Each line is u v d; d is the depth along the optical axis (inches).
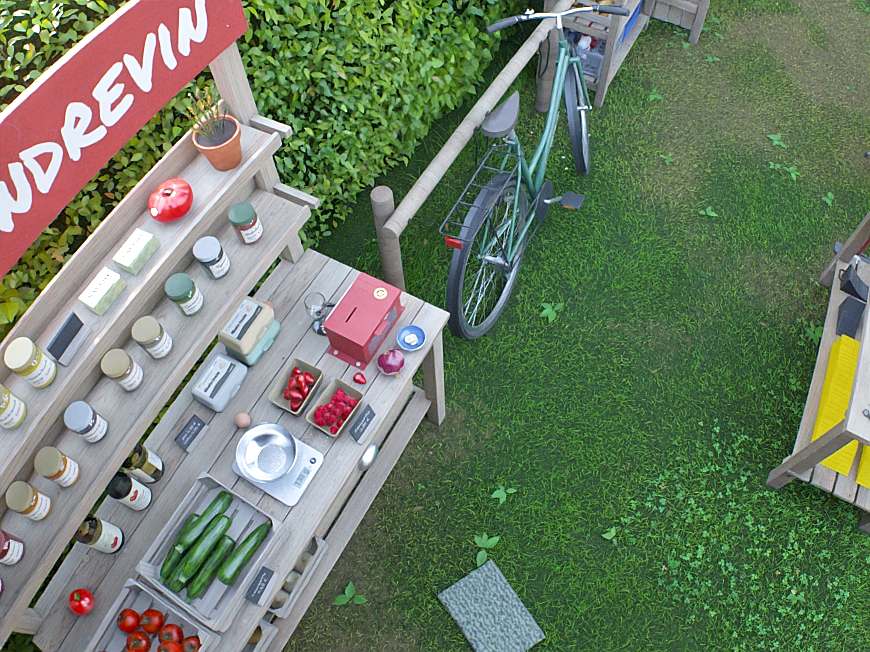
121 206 51.76
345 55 84.25
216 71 54.40
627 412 105.08
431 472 101.19
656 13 153.45
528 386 107.39
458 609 89.96
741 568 91.58
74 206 63.12
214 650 58.76
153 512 65.80
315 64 79.57
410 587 92.55
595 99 139.23
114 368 54.23
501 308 113.91
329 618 90.45
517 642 87.36
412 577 93.27
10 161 36.83
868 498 87.30
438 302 116.32
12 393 44.20
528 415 105.40
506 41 153.16
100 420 53.88
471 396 107.33
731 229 123.13
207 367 71.11
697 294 115.85
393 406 72.03
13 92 53.91
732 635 86.66
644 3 152.85
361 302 71.77
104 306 49.34
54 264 62.67
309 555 84.06
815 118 139.67
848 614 86.37
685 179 129.68
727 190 128.17
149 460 64.11
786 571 90.10
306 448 68.46
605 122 137.58
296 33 73.17
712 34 155.62
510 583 92.42
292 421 70.76
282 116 90.65
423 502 98.87
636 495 98.22
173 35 45.03
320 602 91.62
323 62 82.65
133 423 55.82
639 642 87.22
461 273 91.55
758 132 136.94
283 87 78.78
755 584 90.18
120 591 61.50
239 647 58.96
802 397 105.06
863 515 93.31
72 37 54.66
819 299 114.74
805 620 86.68
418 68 110.69
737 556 92.54
